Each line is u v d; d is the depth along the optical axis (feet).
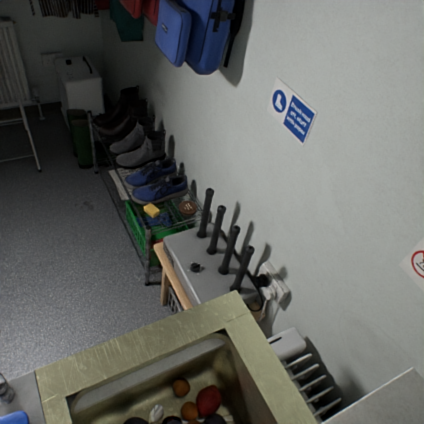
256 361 3.152
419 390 1.490
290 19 3.368
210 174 5.730
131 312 6.452
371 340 3.544
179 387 3.525
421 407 1.447
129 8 4.791
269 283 4.776
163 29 4.059
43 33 8.481
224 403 3.617
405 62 2.527
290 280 4.521
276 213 4.404
